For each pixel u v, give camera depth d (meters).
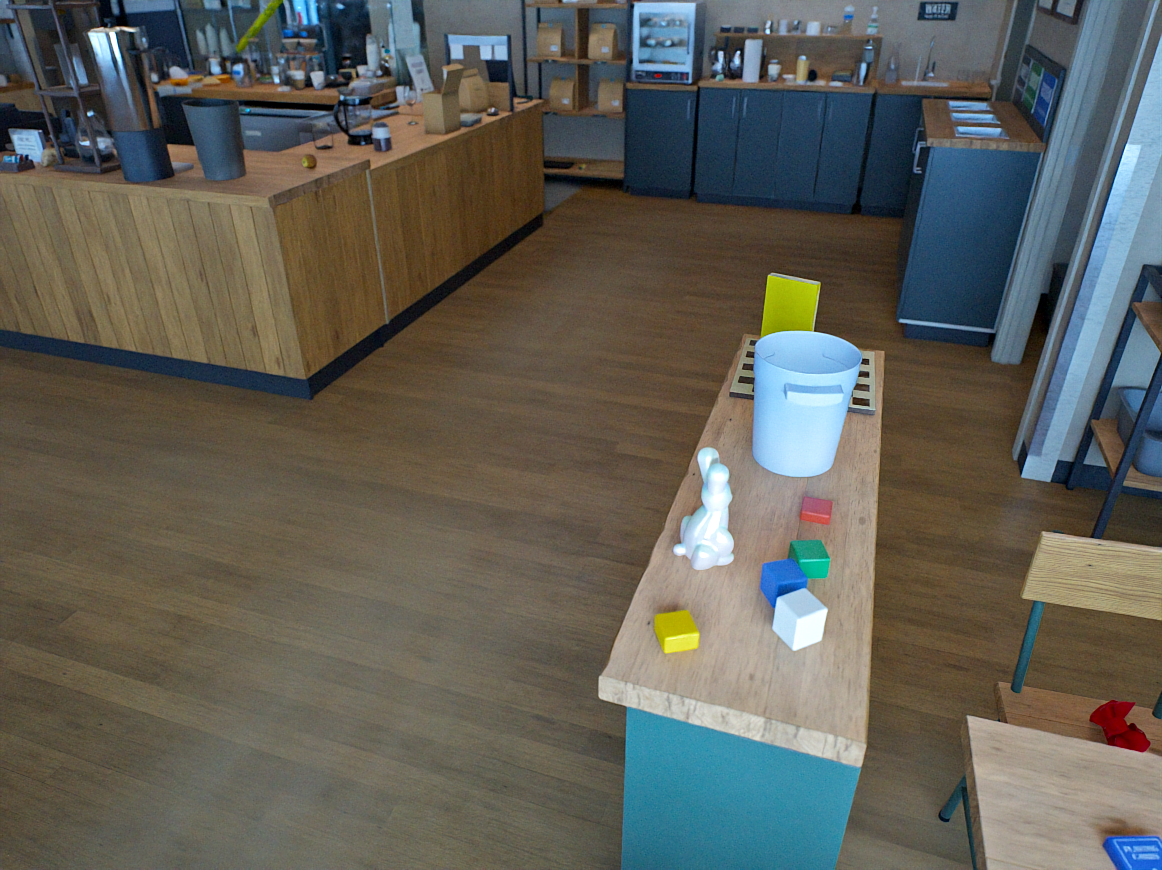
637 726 1.102
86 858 1.809
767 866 1.153
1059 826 1.060
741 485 1.465
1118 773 1.128
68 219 3.633
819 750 1.012
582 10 6.500
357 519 2.901
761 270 5.181
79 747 2.065
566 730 2.101
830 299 4.734
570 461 3.227
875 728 2.100
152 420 3.538
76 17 8.456
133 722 2.132
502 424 3.487
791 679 1.071
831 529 1.351
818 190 6.238
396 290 4.234
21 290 3.957
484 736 2.087
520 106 5.454
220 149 3.376
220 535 2.825
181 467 3.207
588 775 1.985
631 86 6.349
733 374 1.856
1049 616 2.452
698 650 1.117
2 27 6.297
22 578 2.635
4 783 1.976
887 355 4.064
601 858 1.802
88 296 3.825
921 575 2.618
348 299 3.838
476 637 2.392
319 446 3.339
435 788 1.957
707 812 1.140
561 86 6.805
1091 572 1.465
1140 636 2.377
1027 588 1.515
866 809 1.901
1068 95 3.376
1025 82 4.269
